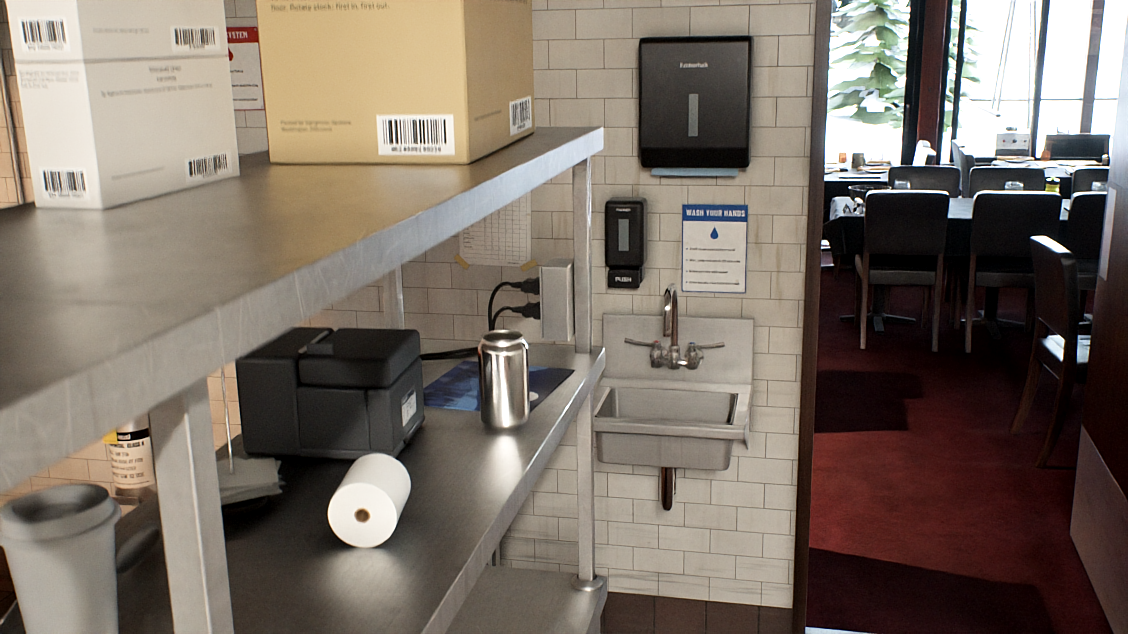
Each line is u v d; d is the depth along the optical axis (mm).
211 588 626
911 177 7262
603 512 3295
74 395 474
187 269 687
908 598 3595
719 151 2825
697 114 2808
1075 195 5967
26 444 446
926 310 6780
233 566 1066
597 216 3068
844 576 3746
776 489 3156
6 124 3378
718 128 2806
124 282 653
